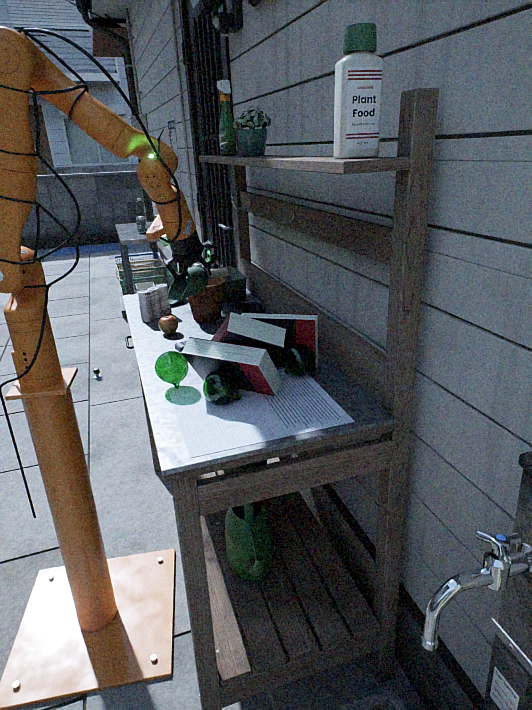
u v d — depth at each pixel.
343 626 1.267
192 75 2.718
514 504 0.846
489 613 0.963
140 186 7.781
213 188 2.668
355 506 1.494
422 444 1.085
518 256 0.751
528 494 0.681
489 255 0.807
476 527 0.955
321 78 1.266
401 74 0.953
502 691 0.812
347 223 1.123
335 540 1.728
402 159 0.837
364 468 1.060
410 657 1.329
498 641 0.799
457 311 0.903
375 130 0.878
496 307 0.810
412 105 0.815
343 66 0.836
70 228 7.682
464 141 0.821
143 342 1.492
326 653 1.238
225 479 0.958
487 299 0.826
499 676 0.812
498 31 0.727
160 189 1.076
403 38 0.932
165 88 3.553
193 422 1.042
